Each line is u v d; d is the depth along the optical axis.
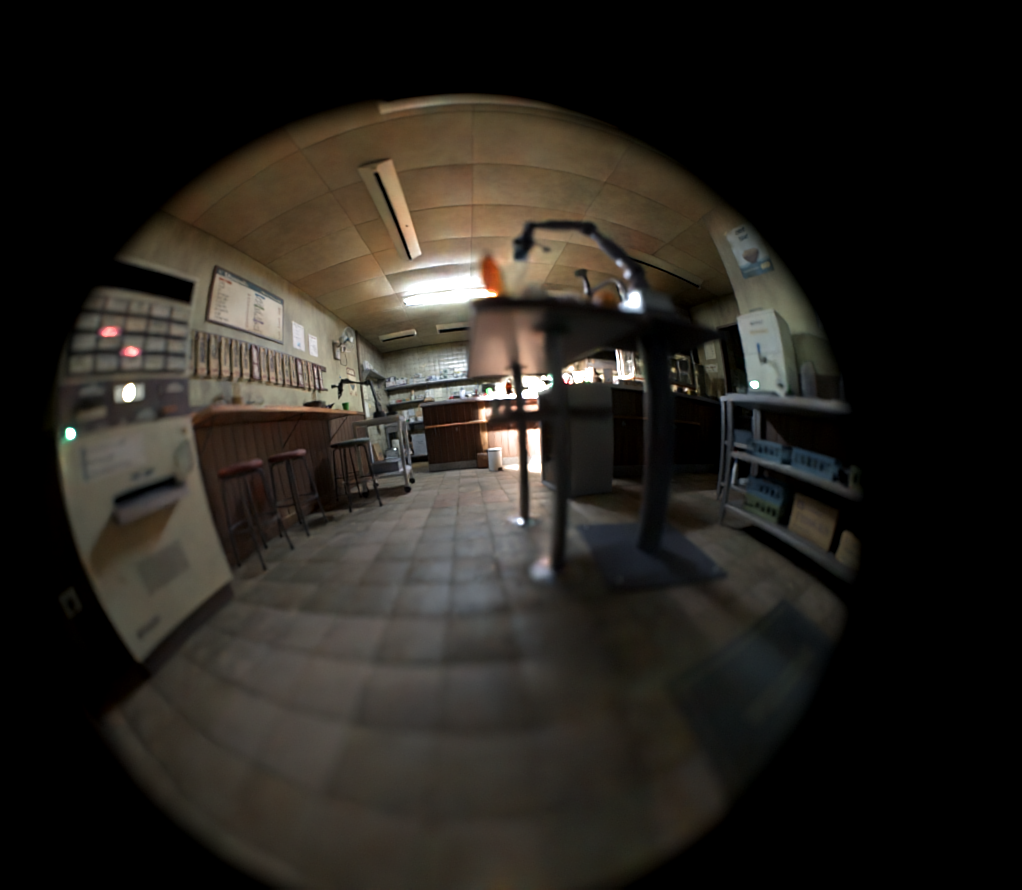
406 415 4.829
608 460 1.708
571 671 0.504
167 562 0.554
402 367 4.676
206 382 0.964
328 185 0.526
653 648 0.480
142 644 0.345
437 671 0.575
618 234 0.939
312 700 0.473
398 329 3.471
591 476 1.743
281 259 1.126
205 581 0.735
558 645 0.596
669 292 1.530
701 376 1.764
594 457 1.698
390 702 0.487
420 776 0.305
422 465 4.368
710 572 0.644
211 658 0.534
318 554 1.323
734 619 0.411
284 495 1.835
